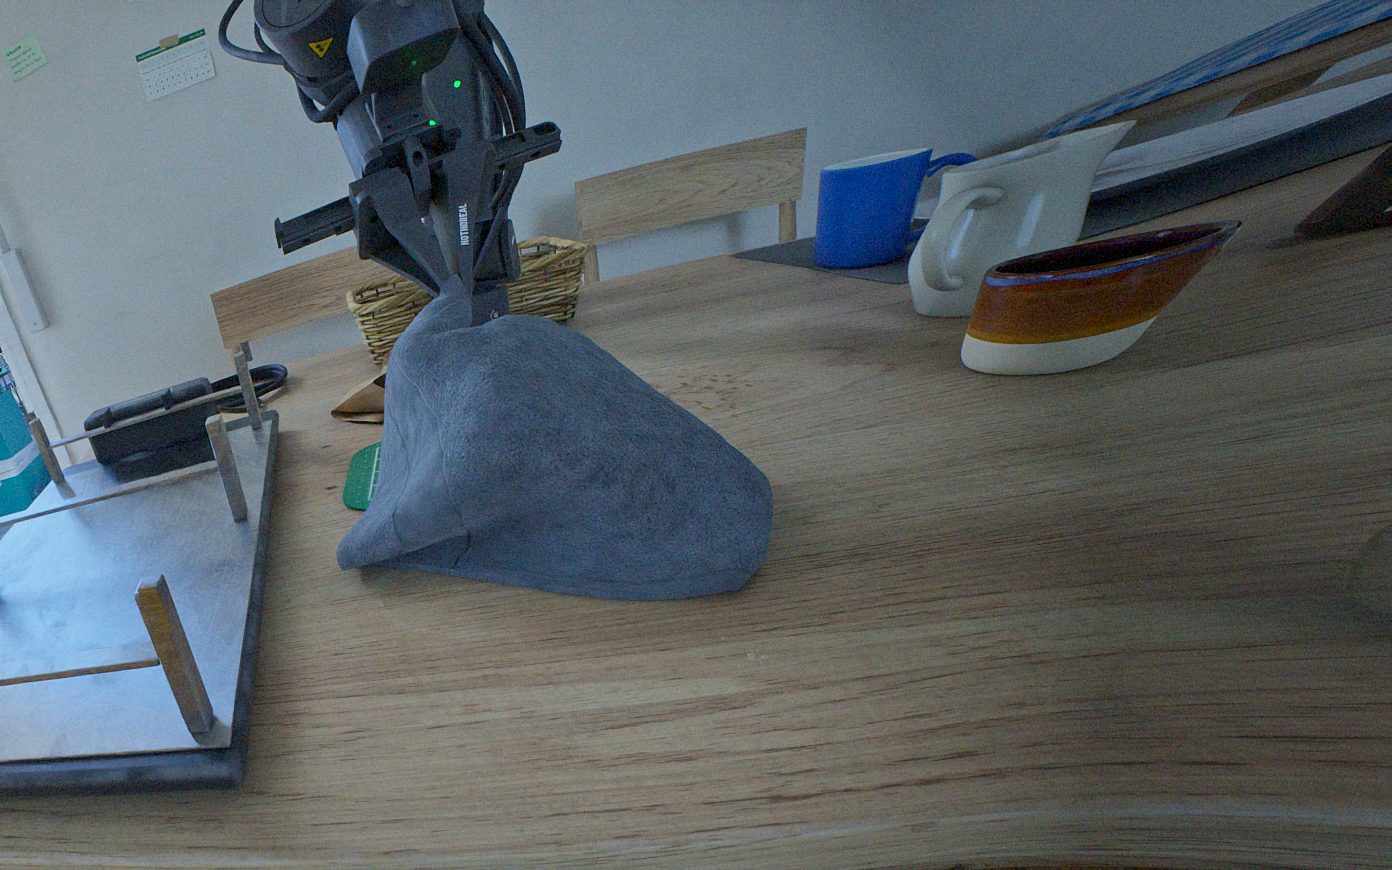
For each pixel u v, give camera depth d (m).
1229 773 0.118
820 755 0.165
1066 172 0.280
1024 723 0.142
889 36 0.773
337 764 0.242
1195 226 0.229
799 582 0.222
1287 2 0.704
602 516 0.258
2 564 0.503
